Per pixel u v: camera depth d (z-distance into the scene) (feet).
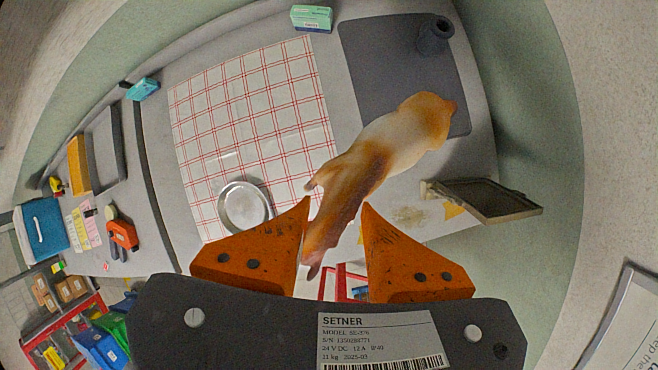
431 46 1.229
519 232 1.480
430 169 1.568
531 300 1.279
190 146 1.542
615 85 0.384
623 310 0.327
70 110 1.032
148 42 1.081
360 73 1.459
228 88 1.473
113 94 1.292
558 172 0.965
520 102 1.182
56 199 1.609
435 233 1.647
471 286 0.210
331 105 1.502
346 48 1.428
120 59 1.032
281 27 1.400
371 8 1.371
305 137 1.535
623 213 0.457
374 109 1.500
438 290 0.207
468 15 1.332
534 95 1.020
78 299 4.091
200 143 1.539
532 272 1.299
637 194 0.360
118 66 1.089
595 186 0.663
